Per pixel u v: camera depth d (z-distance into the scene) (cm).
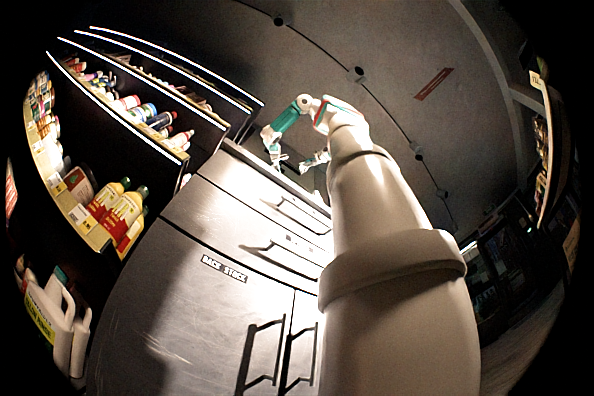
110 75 37.4
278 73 156.6
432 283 8.9
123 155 42.9
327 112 57.7
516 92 58.8
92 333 17.9
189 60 88.6
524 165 120.5
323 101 60.2
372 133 186.4
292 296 33.5
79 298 13.7
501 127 124.0
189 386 12.2
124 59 50.7
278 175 53.6
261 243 37.3
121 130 36.7
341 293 12.6
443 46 96.3
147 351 12.3
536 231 95.7
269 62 149.1
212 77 100.4
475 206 222.2
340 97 166.4
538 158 102.1
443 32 83.4
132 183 50.8
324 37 126.3
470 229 258.9
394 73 137.7
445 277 9.0
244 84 166.1
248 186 45.2
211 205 34.8
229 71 156.2
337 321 11.5
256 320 26.0
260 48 139.0
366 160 24.7
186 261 25.0
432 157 189.0
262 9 107.8
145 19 87.4
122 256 27.5
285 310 30.5
